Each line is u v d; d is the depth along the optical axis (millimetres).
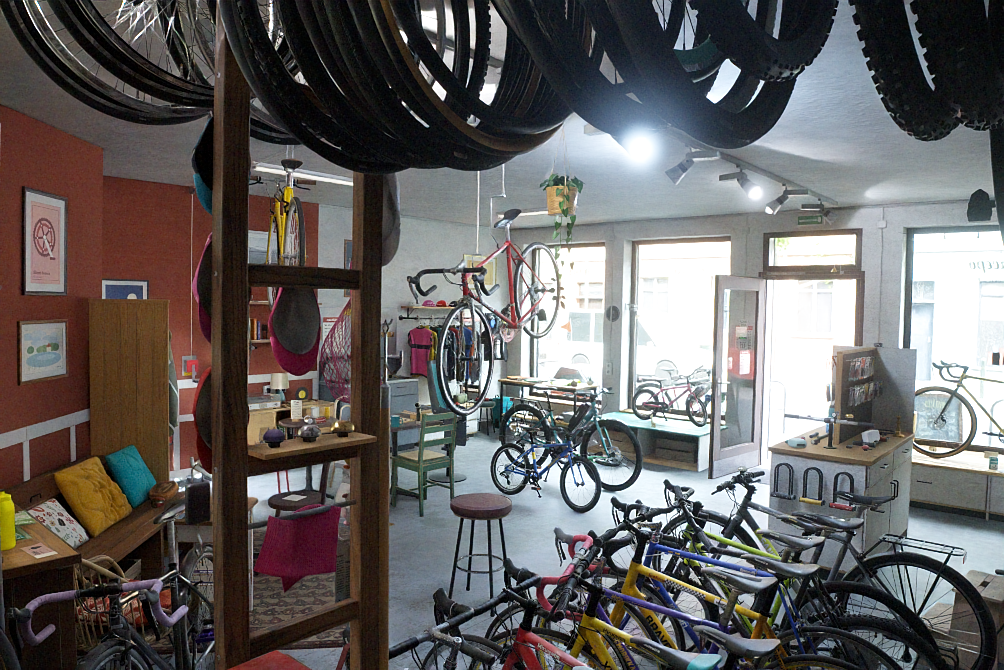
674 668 1962
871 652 2474
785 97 1087
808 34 1015
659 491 7045
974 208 1911
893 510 5152
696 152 4678
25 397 4312
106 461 4625
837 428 5028
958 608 3447
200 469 1526
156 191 6778
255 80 1303
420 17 2019
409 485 7110
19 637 2175
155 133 4740
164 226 6853
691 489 3606
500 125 1188
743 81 1170
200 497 1538
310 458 1575
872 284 7397
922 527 5911
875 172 5616
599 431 7058
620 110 995
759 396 8144
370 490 1697
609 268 9578
